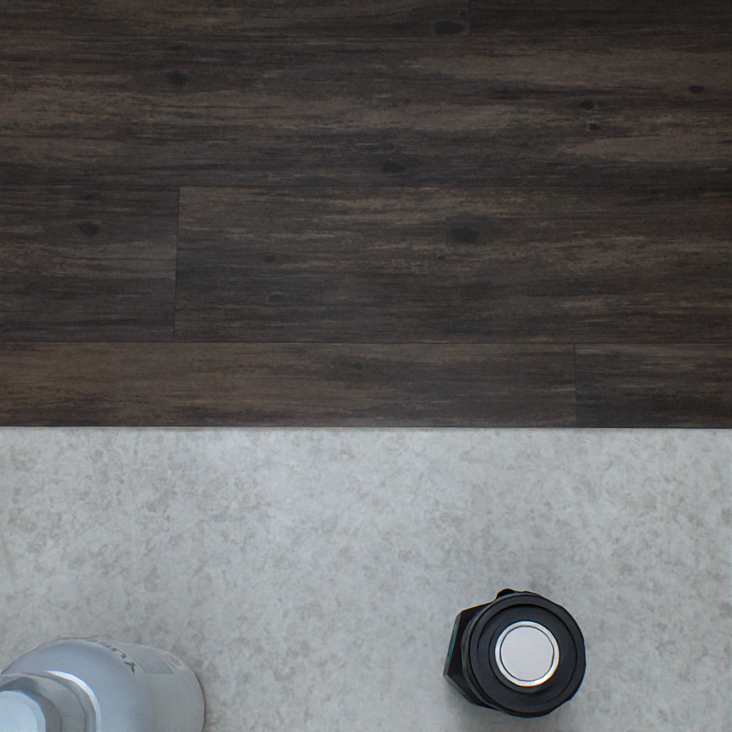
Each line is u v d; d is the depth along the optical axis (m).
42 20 1.513
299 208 1.456
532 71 1.491
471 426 1.395
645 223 1.446
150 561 0.449
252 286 1.435
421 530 0.451
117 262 1.443
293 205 1.457
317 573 0.448
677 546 0.448
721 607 0.443
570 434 0.458
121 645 0.357
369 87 1.489
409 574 0.447
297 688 0.439
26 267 1.443
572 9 1.508
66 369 1.415
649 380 1.404
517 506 0.452
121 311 1.430
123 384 1.411
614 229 1.445
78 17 1.513
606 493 0.453
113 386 1.410
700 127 1.472
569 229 1.446
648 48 1.495
